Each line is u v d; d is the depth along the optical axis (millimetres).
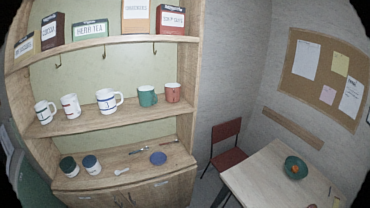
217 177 1368
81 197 389
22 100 238
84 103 520
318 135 629
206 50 727
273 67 965
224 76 882
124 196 512
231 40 769
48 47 231
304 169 583
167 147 748
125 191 496
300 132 778
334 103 486
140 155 669
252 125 1307
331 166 466
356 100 286
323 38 462
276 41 868
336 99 467
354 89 298
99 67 491
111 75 534
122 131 687
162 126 801
